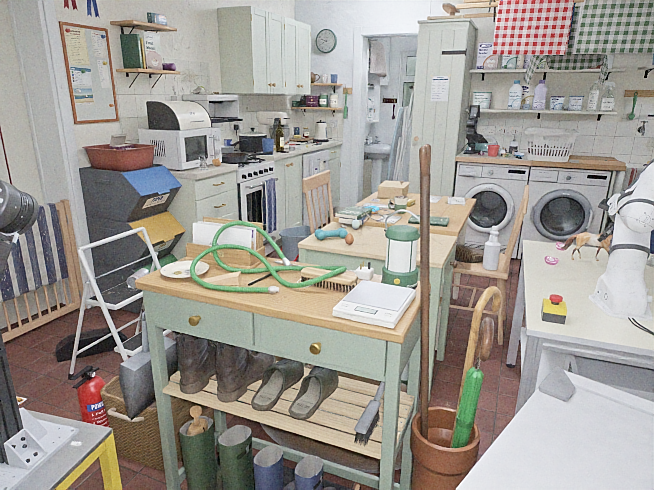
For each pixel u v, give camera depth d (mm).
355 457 1773
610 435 806
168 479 1629
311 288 1340
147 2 3314
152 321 1430
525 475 718
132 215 2911
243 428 1556
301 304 1237
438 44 3967
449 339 2844
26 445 1247
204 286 1323
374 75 5853
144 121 3426
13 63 2750
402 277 1303
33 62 2738
